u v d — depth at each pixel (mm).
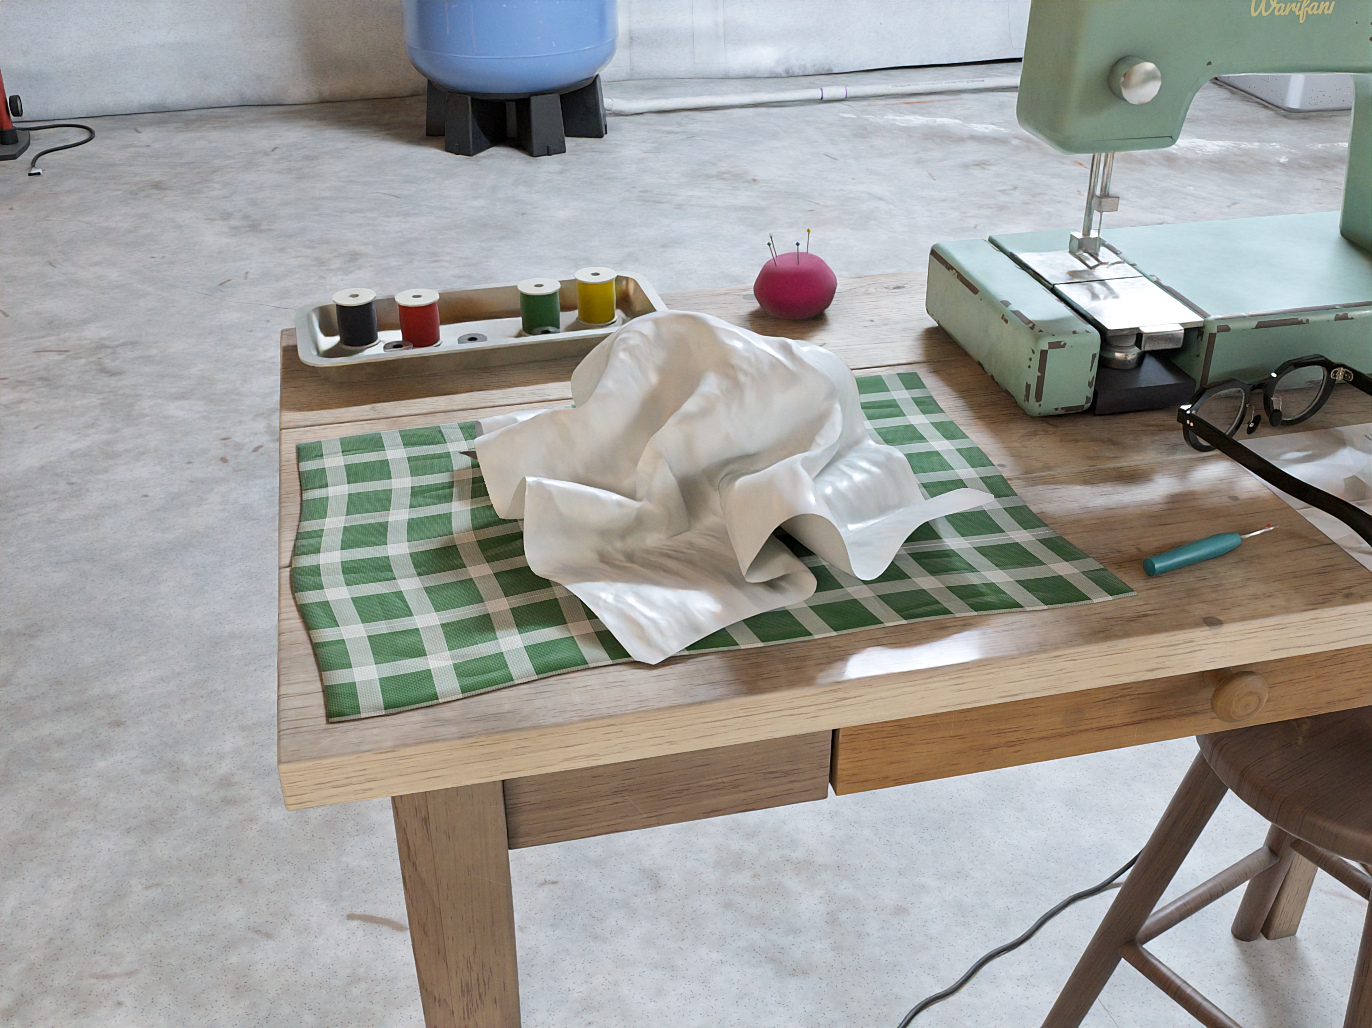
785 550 751
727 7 4707
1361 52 897
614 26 3999
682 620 711
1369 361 941
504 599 743
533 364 994
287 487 847
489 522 809
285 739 647
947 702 704
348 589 750
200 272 3256
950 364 992
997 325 928
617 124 4291
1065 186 3773
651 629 705
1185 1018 1444
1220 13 863
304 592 748
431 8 3808
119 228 3522
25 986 1482
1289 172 3889
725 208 3619
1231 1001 1462
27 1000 1466
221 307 3075
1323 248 1012
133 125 4334
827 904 1584
